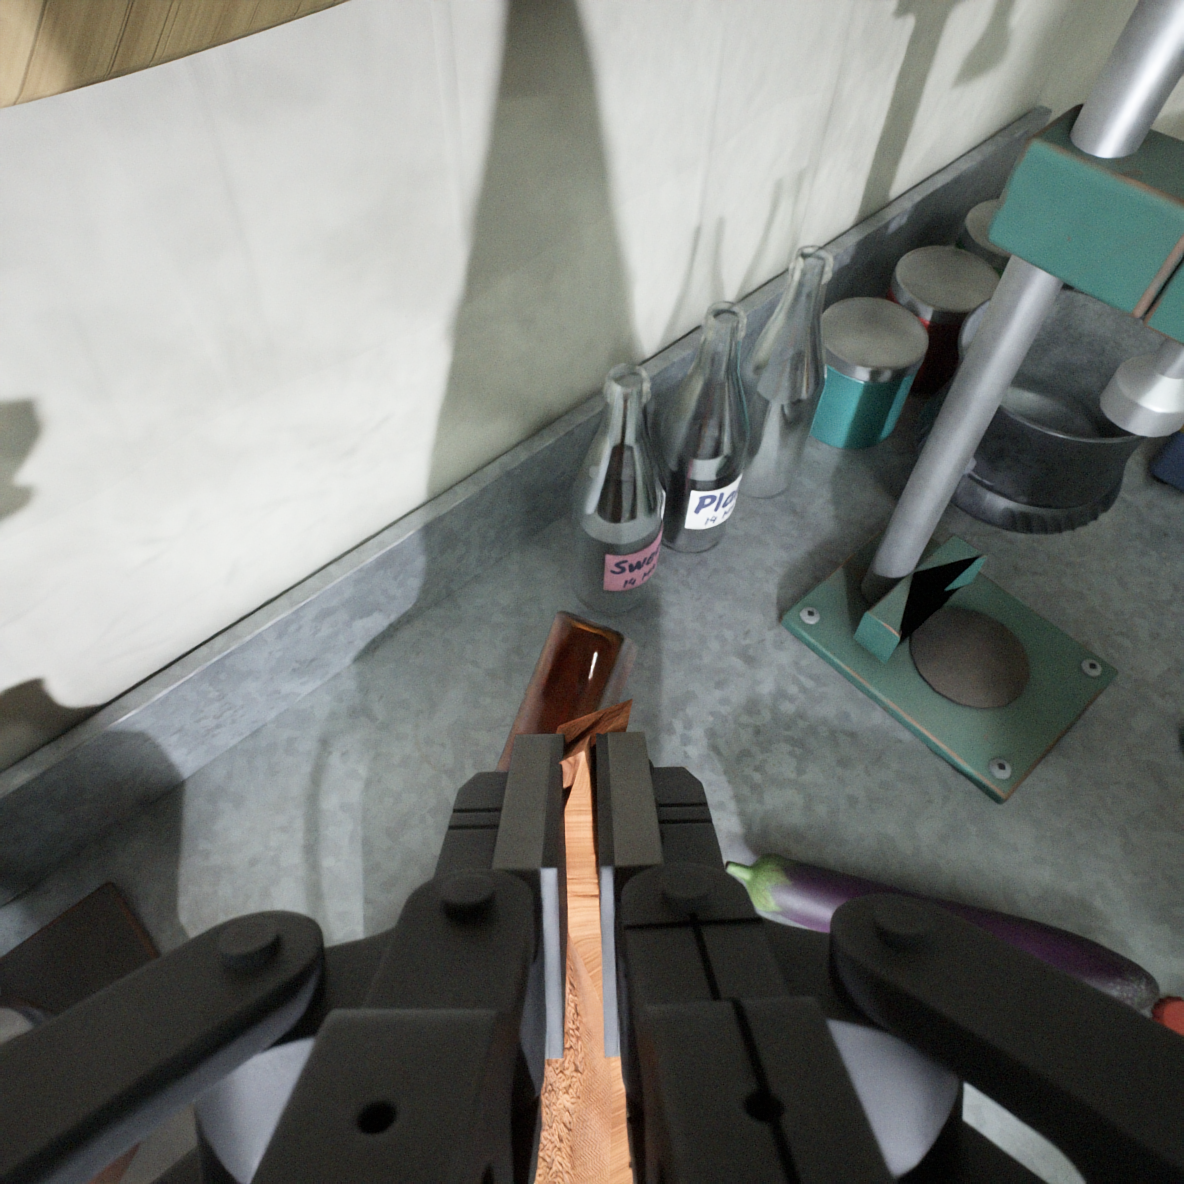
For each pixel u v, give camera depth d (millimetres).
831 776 621
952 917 85
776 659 670
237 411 474
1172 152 414
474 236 513
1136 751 640
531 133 496
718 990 76
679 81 552
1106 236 418
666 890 88
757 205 690
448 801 603
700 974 78
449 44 431
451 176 477
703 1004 68
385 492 593
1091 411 743
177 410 449
